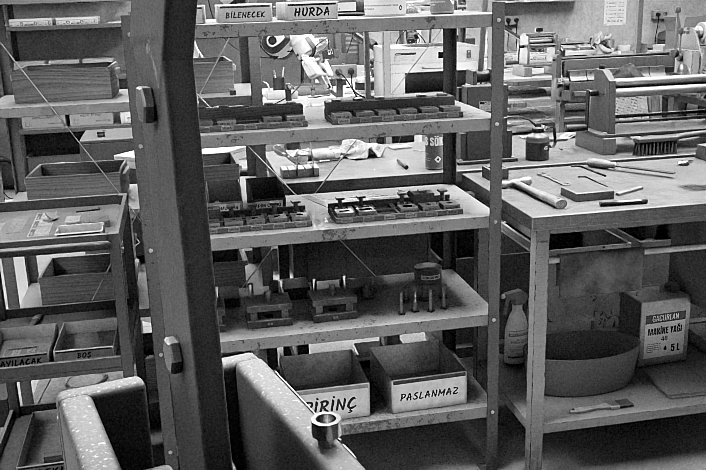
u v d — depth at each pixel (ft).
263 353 10.941
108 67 9.040
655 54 16.879
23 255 6.982
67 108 8.717
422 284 9.288
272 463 1.356
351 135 7.675
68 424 1.289
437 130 7.817
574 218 7.755
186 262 1.104
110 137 15.437
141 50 1.146
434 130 7.812
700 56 17.307
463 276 10.434
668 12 25.357
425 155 9.786
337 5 7.489
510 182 8.763
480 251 9.533
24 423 8.985
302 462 1.221
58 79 8.992
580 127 10.506
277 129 7.616
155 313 7.741
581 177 9.157
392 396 8.537
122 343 7.585
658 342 9.566
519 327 9.653
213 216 8.040
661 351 9.608
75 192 9.324
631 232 12.282
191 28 1.032
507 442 9.411
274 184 9.000
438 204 8.407
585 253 8.094
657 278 10.982
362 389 8.466
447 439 9.513
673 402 8.783
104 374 10.416
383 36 14.693
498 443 9.397
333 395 8.422
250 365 1.463
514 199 8.316
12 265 9.008
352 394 8.459
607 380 8.956
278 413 1.303
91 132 16.073
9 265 9.002
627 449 9.195
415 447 9.369
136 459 1.451
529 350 8.264
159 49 1.053
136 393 1.423
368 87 16.525
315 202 8.857
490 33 15.039
